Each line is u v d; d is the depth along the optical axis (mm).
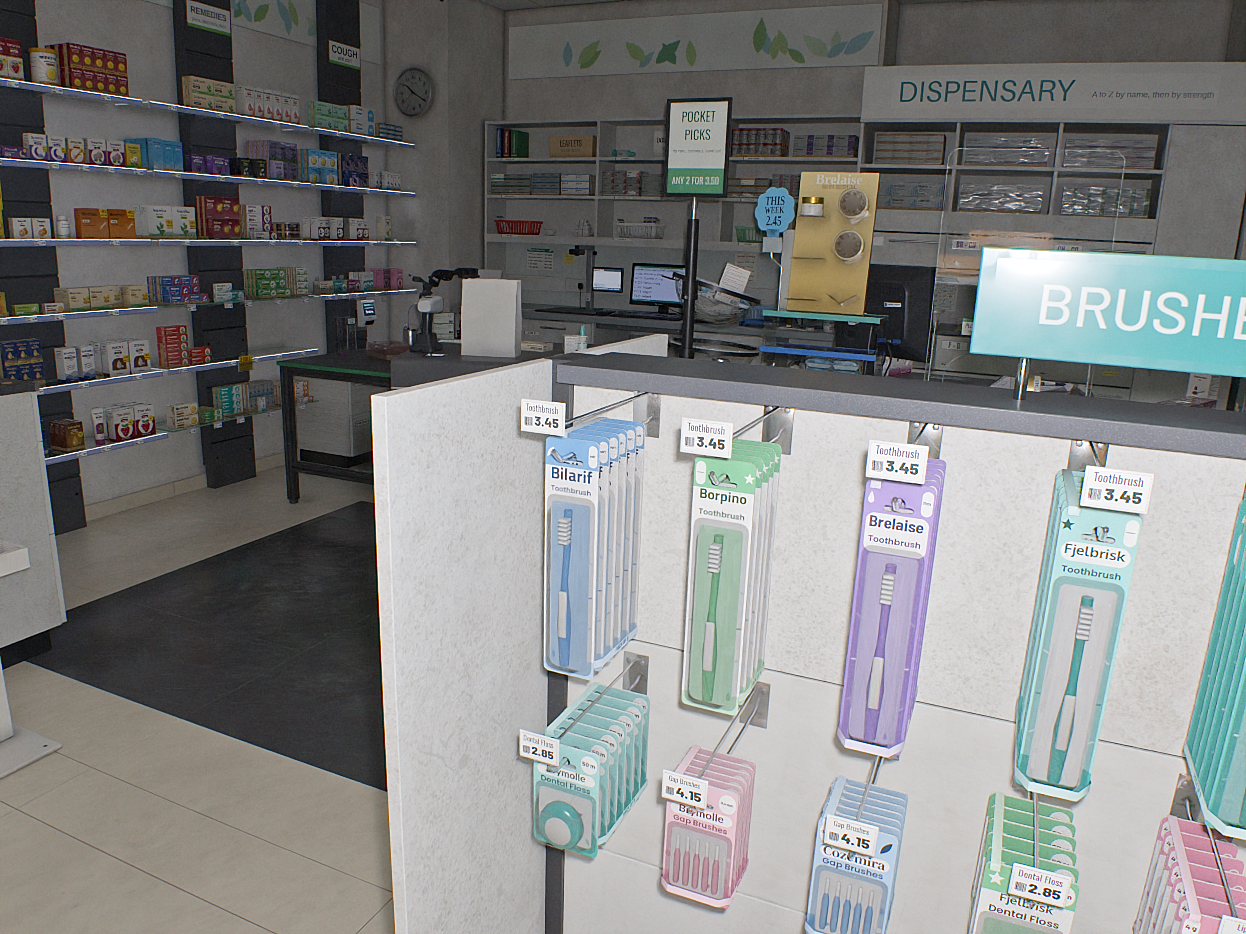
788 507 923
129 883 1873
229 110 4374
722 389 881
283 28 4871
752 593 790
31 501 2767
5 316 3498
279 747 2418
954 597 873
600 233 5811
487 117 5970
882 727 743
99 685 2693
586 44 5787
